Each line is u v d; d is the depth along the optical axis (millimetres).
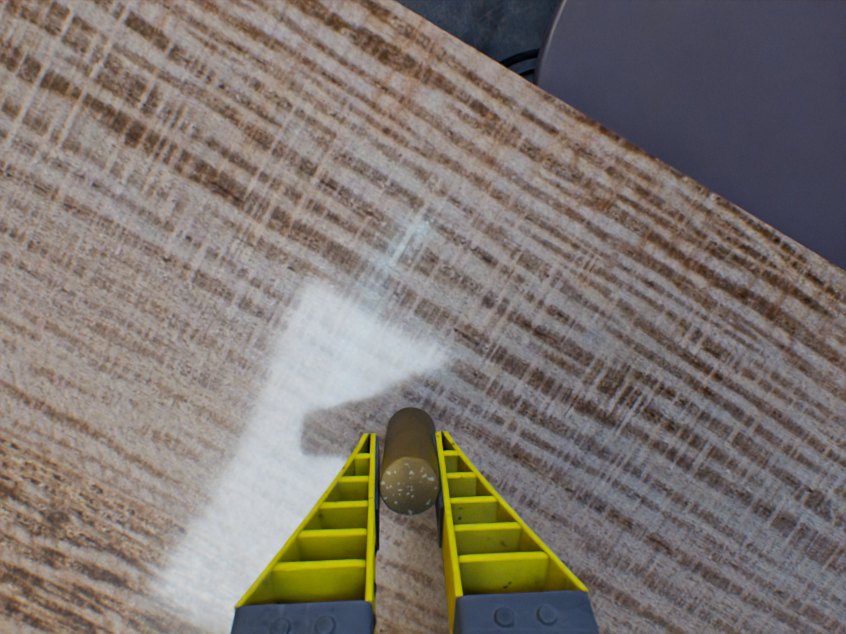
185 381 220
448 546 160
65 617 232
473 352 220
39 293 216
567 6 334
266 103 208
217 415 222
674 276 218
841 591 235
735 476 228
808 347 222
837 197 349
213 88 207
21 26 204
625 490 228
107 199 212
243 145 210
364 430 224
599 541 231
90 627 232
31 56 205
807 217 350
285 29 205
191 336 218
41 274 215
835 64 339
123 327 218
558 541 230
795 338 221
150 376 220
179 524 227
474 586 159
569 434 225
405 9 205
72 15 204
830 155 346
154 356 219
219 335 218
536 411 224
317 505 170
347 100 208
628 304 219
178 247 214
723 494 229
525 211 214
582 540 230
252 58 206
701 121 342
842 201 349
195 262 215
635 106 341
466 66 207
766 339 221
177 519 227
